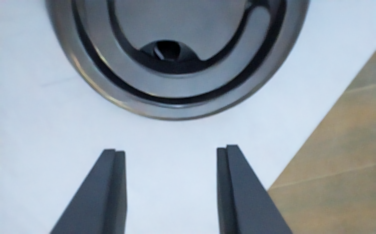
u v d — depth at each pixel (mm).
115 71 307
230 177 145
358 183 1519
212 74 310
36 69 333
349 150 1474
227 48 307
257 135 358
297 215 1556
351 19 328
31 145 355
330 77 343
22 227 381
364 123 1441
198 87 313
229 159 151
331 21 328
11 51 328
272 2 304
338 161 1487
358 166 1496
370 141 1465
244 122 354
